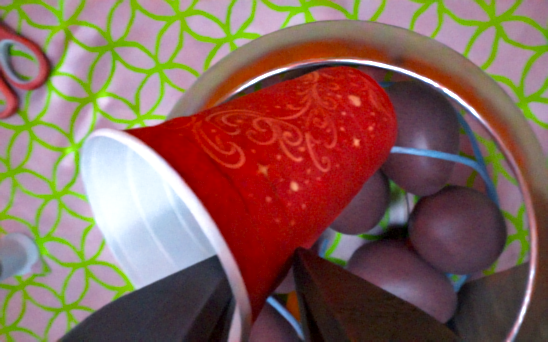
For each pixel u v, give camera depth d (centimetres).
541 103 33.7
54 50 37.7
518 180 23.7
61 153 38.5
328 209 14.8
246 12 35.6
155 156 10.9
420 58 24.9
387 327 8.0
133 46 36.9
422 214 27.2
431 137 26.5
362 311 8.7
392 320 8.3
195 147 12.0
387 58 24.4
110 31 37.0
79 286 39.5
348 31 26.1
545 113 33.7
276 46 26.3
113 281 39.0
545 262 25.1
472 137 30.9
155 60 36.8
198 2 35.9
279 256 12.7
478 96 24.6
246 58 26.6
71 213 38.9
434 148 26.5
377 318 8.4
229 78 26.1
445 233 26.1
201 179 11.2
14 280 40.1
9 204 39.5
